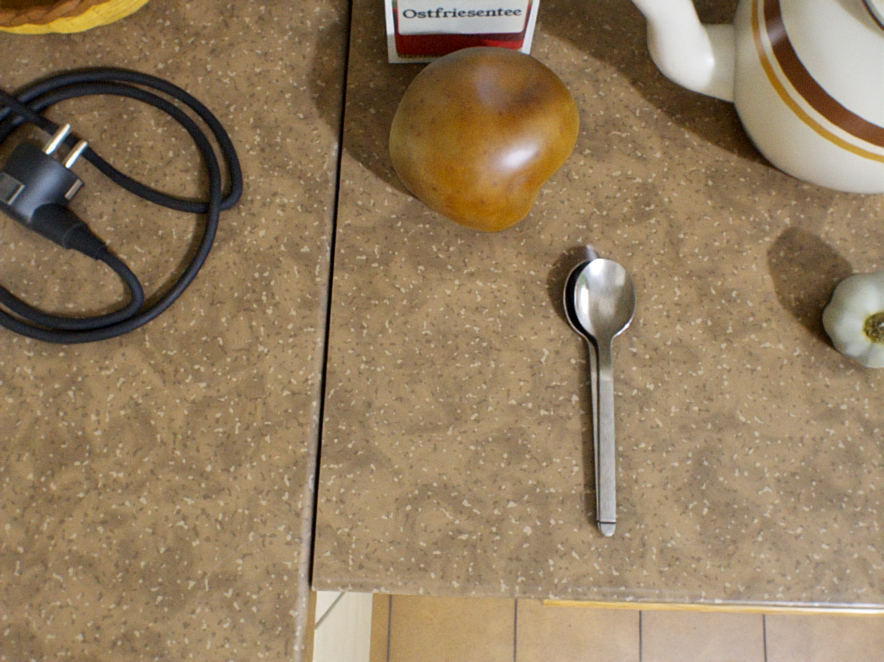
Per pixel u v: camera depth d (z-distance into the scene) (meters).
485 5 0.363
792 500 0.367
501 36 0.389
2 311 0.382
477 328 0.384
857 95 0.307
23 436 0.369
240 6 0.421
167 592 0.355
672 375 0.380
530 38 0.395
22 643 0.349
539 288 0.389
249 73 0.412
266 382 0.376
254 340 0.381
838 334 0.365
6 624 0.350
